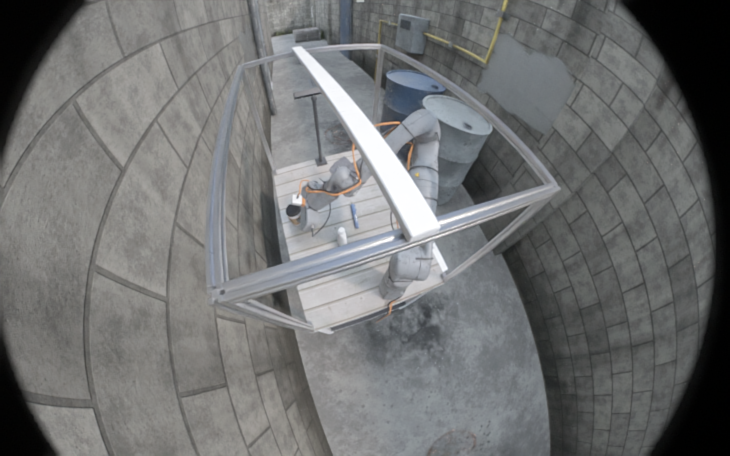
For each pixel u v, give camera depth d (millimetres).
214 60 619
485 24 819
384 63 2671
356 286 825
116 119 172
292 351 1192
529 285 1419
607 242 634
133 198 257
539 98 823
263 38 2397
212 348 435
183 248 431
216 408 333
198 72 491
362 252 204
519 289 1550
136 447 80
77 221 115
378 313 1287
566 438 625
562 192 883
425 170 529
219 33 603
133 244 251
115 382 118
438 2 1032
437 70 1698
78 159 101
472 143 1242
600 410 415
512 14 539
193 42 388
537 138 1002
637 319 351
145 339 224
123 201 228
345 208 983
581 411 609
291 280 191
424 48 1667
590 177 678
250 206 1120
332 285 825
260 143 1666
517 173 1234
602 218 652
